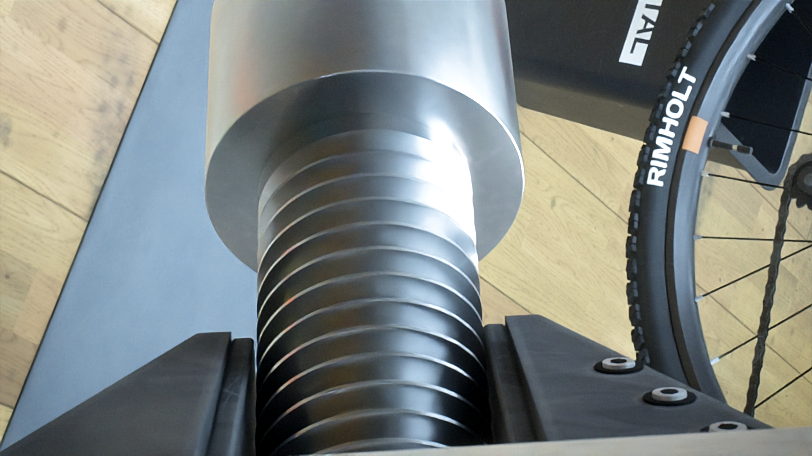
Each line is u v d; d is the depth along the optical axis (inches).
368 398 5.72
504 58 6.85
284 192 6.42
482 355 6.17
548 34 86.04
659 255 67.20
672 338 65.64
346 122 6.44
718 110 68.99
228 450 5.31
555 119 94.64
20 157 67.59
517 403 5.60
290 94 6.38
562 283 96.86
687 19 81.68
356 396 5.72
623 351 102.45
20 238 68.01
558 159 95.27
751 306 113.77
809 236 118.97
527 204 93.52
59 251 69.55
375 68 6.33
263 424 5.94
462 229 6.35
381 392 5.72
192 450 5.02
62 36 68.51
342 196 6.28
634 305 66.49
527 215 93.62
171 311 74.28
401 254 6.08
